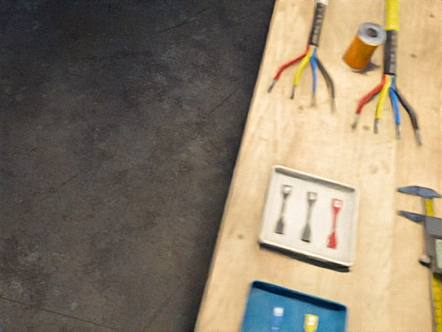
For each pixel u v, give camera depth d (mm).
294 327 523
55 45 1729
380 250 587
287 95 686
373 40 668
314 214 595
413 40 784
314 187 614
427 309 559
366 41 668
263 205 594
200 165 1575
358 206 613
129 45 1781
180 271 1391
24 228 1385
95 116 1607
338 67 728
